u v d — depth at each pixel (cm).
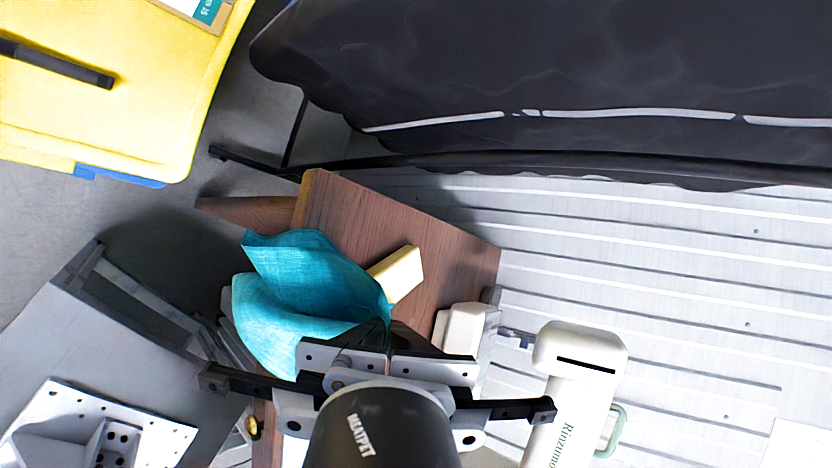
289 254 21.5
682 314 43.1
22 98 14.1
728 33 13.7
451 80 34.4
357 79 38.2
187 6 24.7
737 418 32.1
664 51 18.5
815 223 29.4
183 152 29.6
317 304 23.2
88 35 17.4
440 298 44.2
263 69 38.0
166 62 25.3
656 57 19.6
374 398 8.3
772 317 32.3
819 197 29.3
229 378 10.0
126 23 20.1
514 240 67.8
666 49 18.2
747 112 20.0
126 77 21.9
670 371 41.7
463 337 38.4
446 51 28.8
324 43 30.3
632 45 19.6
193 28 26.7
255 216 34.5
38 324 18.4
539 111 36.4
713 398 35.8
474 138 52.2
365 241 29.0
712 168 22.4
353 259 27.8
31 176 33.6
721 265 39.9
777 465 25.7
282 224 29.2
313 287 22.8
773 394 29.1
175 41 25.4
